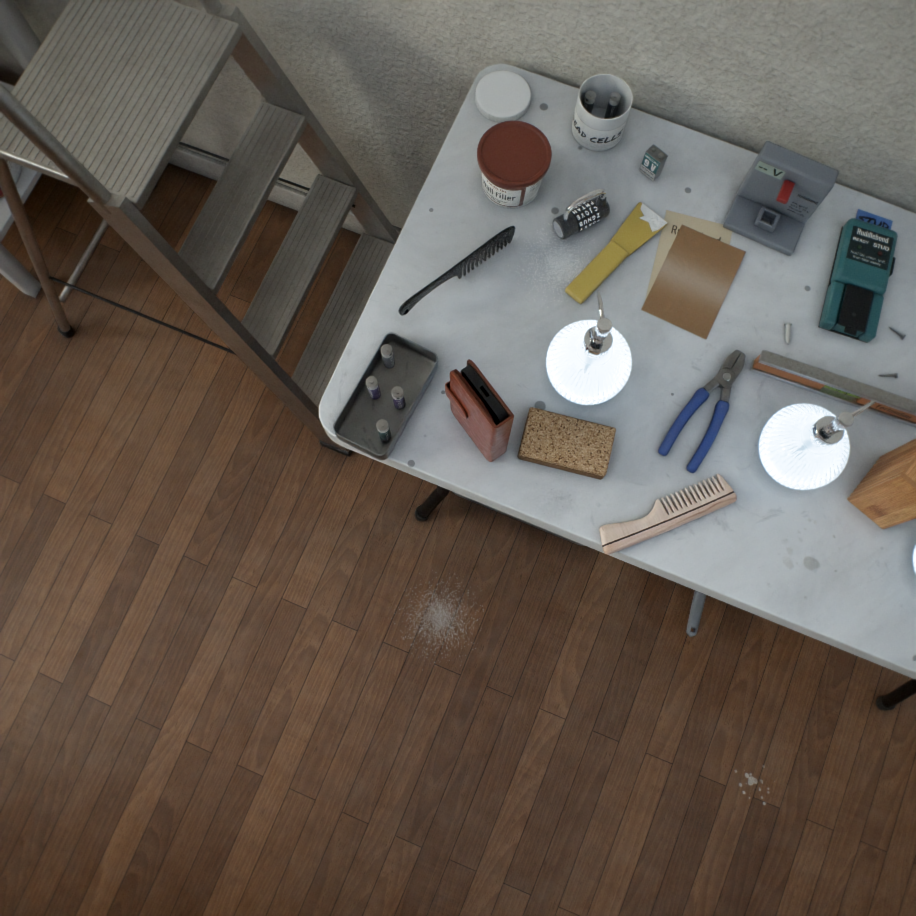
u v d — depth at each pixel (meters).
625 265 1.141
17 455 1.839
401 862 1.647
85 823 1.662
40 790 1.676
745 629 1.754
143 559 1.786
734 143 1.206
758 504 1.064
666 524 1.047
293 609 1.763
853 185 1.186
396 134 1.535
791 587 1.040
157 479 1.827
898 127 1.055
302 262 1.522
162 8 1.191
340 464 1.836
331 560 1.787
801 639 1.749
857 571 1.044
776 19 0.980
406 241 1.149
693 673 1.733
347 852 1.651
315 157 1.507
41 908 1.623
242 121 1.709
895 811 1.668
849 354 1.111
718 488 1.058
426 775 1.686
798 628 1.047
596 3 1.068
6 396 1.871
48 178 2.000
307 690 1.724
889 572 1.044
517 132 1.108
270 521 1.806
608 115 1.173
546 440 1.053
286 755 1.694
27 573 1.779
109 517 1.807
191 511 1.811
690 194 1.166
